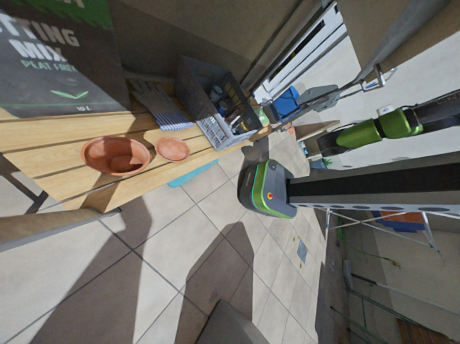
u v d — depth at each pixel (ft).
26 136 0.850
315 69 4.683
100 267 1.313
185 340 1.586
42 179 0.844
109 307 1.279
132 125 1.283
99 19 0.634
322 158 6.836
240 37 1.747
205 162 1.738
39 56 0.634
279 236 3.441
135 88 1.344
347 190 1.923
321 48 4.112
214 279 2.020
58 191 0.872
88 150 0.841
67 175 0.918
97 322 1.209
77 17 0.590
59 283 1.138
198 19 1.292
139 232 1.589
